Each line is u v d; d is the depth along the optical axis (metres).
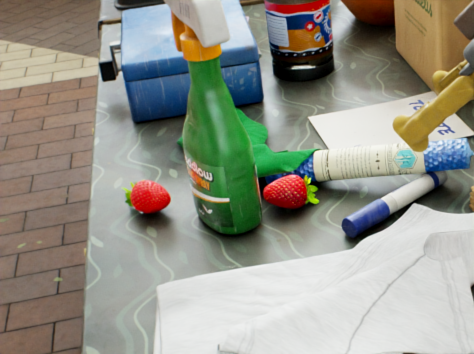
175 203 0.812
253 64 0.982
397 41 1.132
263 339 0.602
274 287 0.680
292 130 0.945
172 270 0.714
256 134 0.908
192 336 0.630
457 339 0.621
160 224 0.779
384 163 0.805
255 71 0.988
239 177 0.729
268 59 1.138
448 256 0.693
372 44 1.175
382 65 1.105
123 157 0.901
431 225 0.750
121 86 1.075
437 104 0.679
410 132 0.705
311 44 1.044
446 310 0.640
